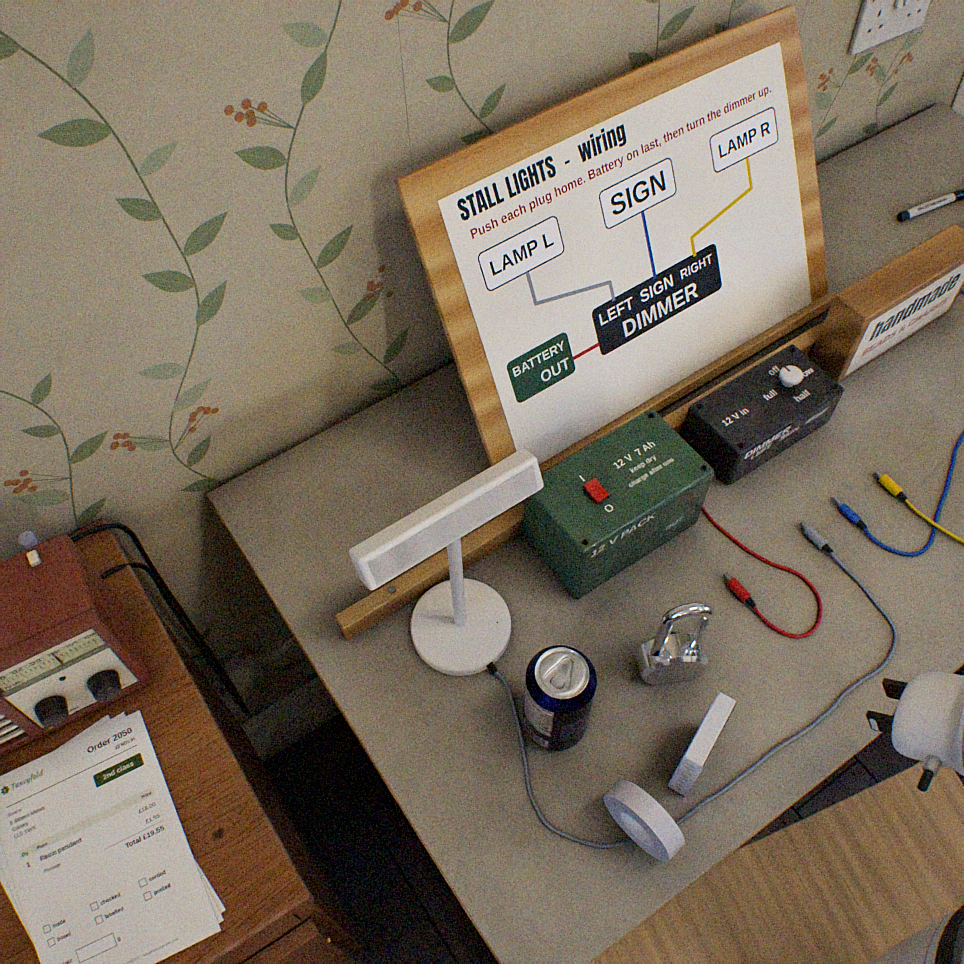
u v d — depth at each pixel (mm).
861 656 896
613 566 919
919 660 892
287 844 1008
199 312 842
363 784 1599
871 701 872
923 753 673
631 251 953
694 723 866
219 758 820
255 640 1333
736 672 891
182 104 689
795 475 1007
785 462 1016
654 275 979
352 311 957
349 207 856
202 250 795
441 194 830
